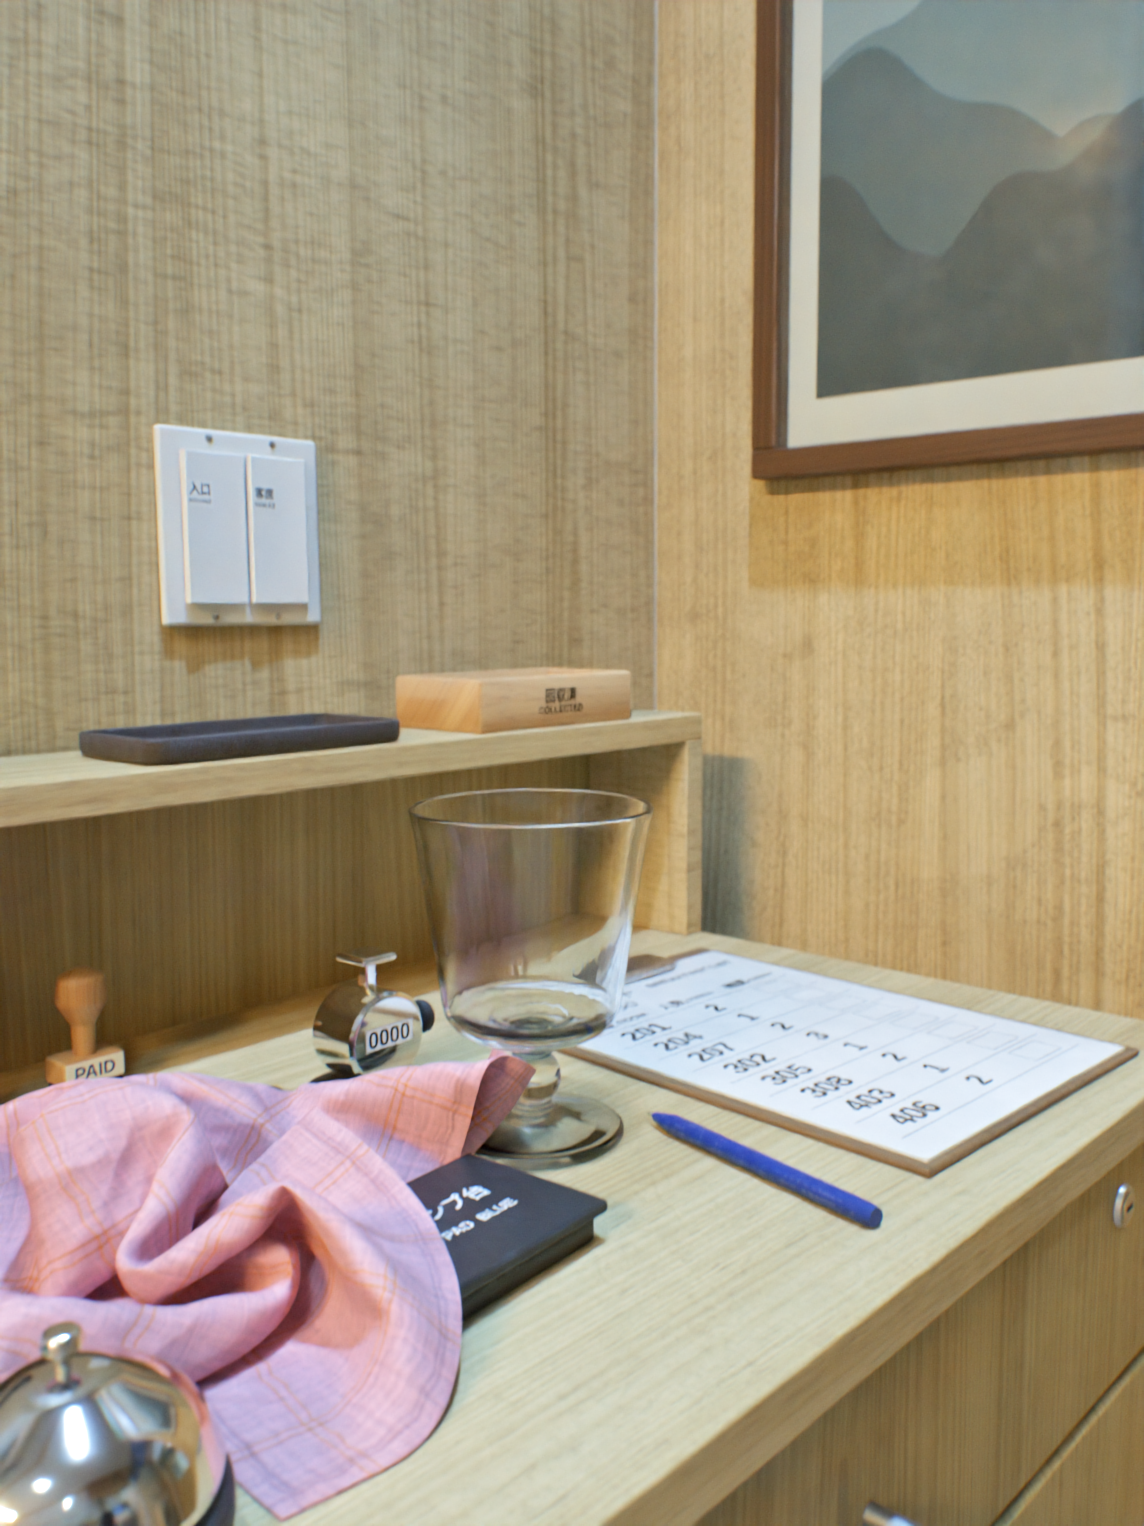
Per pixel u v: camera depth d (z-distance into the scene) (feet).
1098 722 2.933
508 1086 1.862
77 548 2.468
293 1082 2.281
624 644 3.666
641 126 3.551
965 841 3.176
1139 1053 2.405
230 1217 1.449
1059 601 2.966
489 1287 1.540
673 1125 2.022
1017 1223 1.830
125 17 2.457
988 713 3.106
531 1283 1.597
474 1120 1.862
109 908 2.474
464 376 3.150
